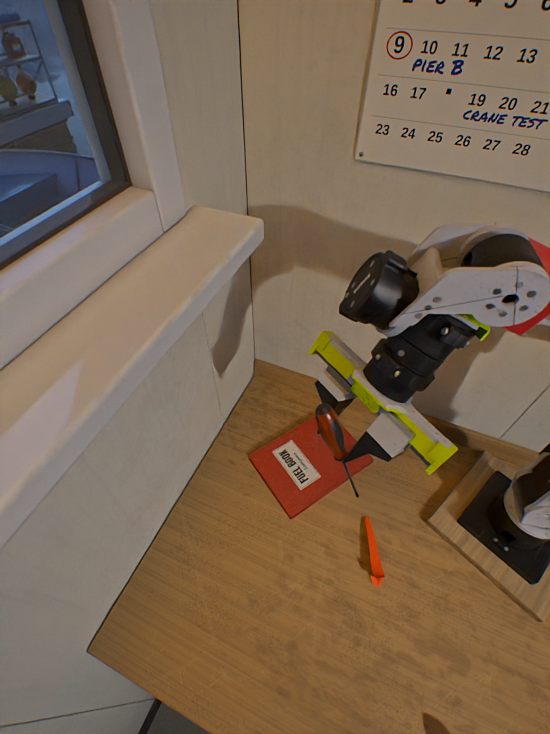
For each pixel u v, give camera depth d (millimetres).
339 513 690
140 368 303
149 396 508
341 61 415
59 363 291
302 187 540
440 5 348
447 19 353
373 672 537
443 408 741
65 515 420
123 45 293
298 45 421
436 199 477
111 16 279
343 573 624
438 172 450
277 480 719
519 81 363
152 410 526
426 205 487
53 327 318
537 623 573
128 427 484
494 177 429
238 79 465
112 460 473
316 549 650
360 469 734
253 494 715
